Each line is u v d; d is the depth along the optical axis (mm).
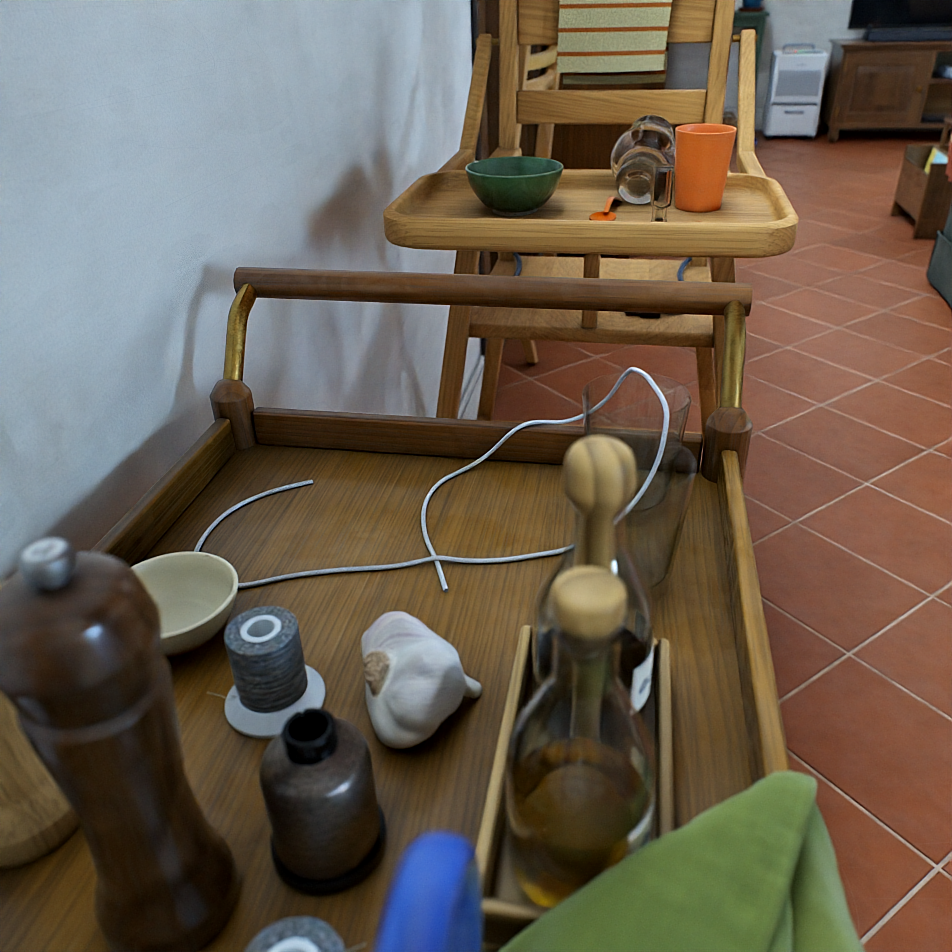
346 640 501
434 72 1507
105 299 611
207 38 727
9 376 522
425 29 1427
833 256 3283
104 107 595
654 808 385
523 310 1258
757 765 394
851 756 1227
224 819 397
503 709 452
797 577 1583
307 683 457
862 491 1834
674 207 971
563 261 1462
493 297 679
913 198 3483
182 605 521
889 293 2908
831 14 5325
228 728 445
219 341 785
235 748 433
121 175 620
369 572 557
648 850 311
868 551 1650
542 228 858
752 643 446
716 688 461
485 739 434
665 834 347
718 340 1142
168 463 711
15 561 538
